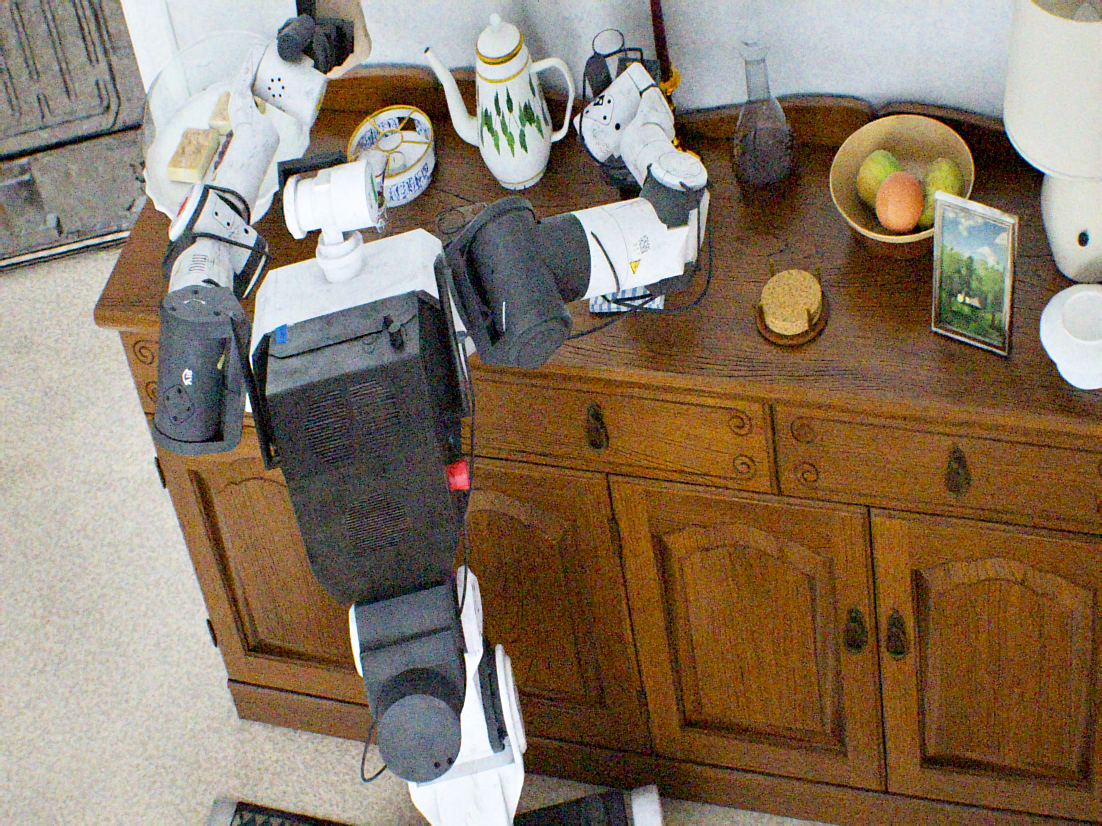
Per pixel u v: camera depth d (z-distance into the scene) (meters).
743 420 3.287
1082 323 3.062
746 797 3.820
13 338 4.990
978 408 3.094
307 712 4.101
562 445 3.444
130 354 3.658
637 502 3.464
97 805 4.127
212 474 3.787
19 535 4.603
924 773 3.626
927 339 3.193
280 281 2.802
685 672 3.684
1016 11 2.982
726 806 3.853
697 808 3.867
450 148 3.660
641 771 3.872
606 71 3.126
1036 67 2.960
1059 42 2.910
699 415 3.308
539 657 3.774
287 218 2.732
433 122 3.710
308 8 3.285
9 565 4.556
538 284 2.724
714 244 3.399
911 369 3.164
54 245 5.070
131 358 3.663
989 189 3.355
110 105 4.862
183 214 2.985
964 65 3.338
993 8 3.258
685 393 3.266
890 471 3.245
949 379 3.138
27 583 4.514
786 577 3.456
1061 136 2.978
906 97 3.411
